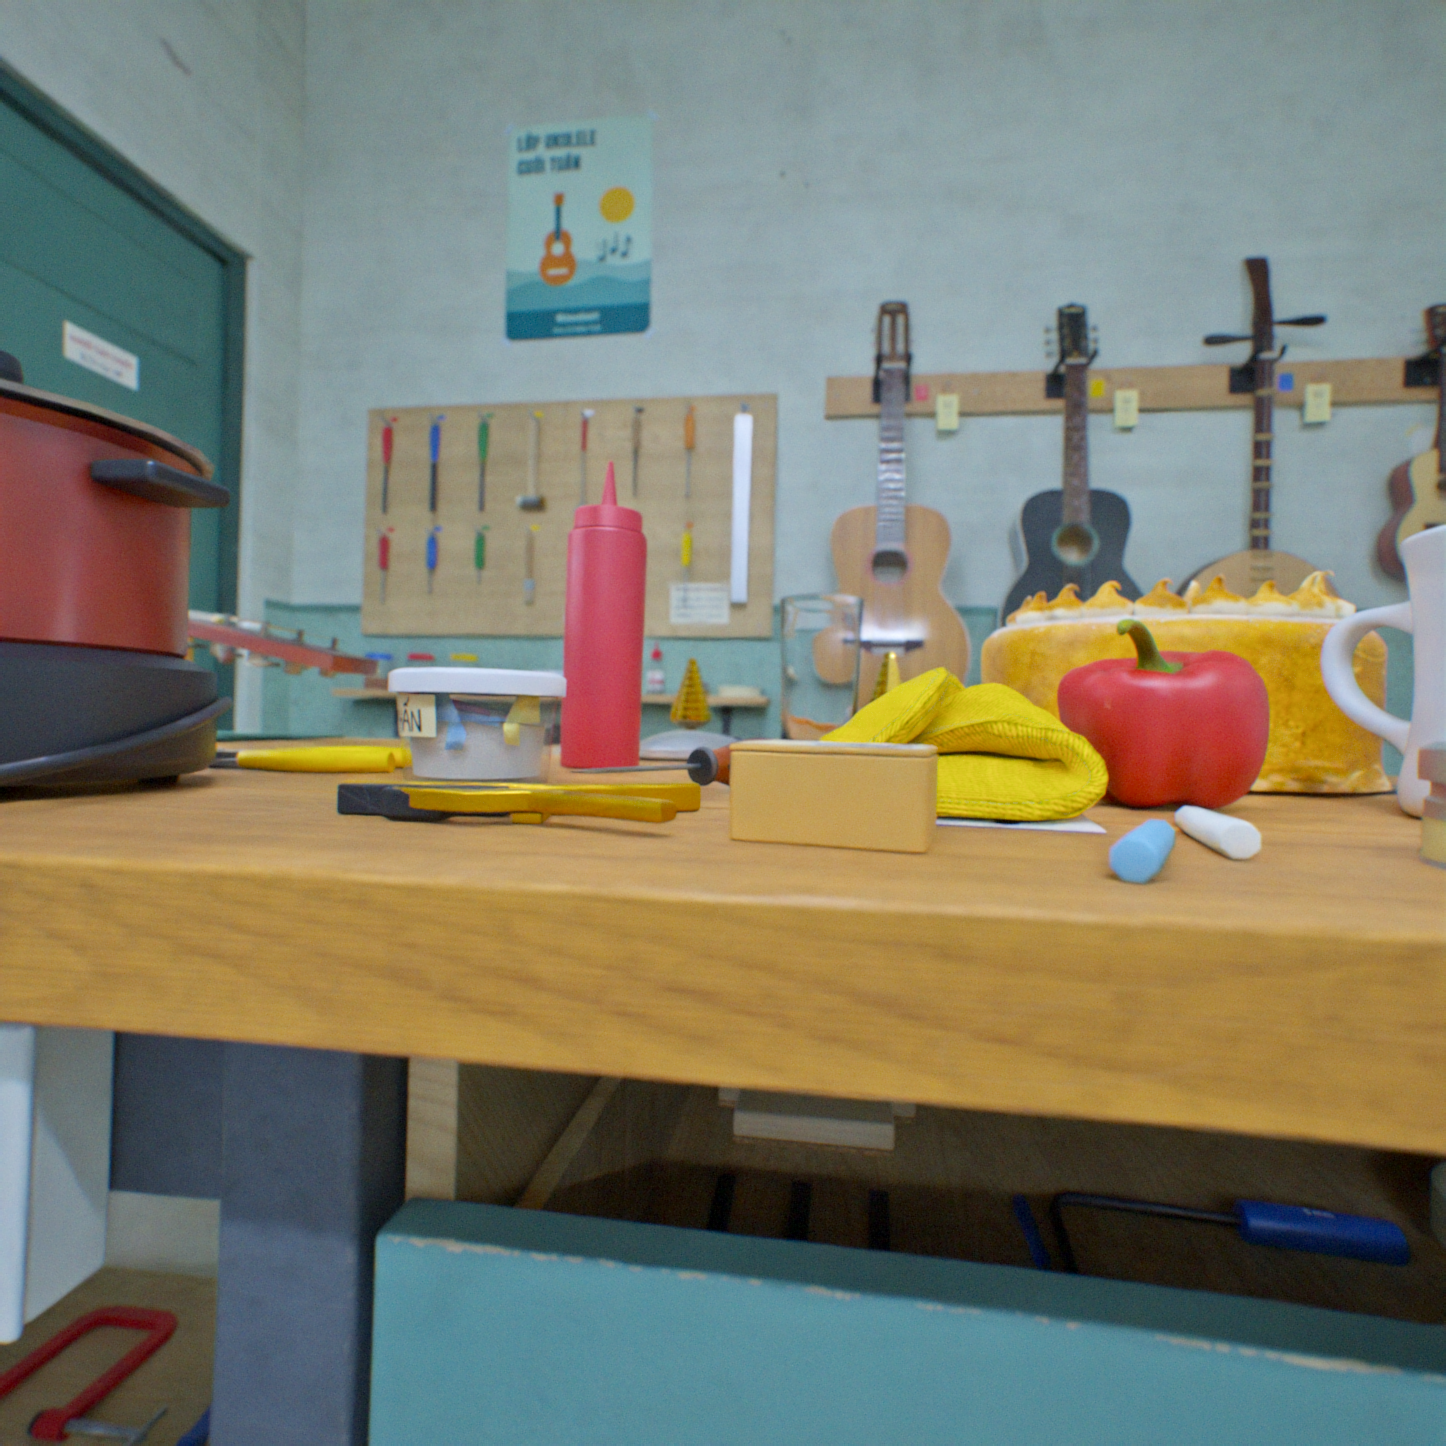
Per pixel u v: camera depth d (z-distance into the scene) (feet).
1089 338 6.266
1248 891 0.572
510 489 6.872
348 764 1.398
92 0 5.252
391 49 7.100
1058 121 6.304
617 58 6.810
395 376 7.087
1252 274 5.936
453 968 0.552
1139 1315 0.599
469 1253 0.654
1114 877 0.613
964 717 1.066
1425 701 1.096
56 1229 0.670
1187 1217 1.242
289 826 0.770
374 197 7.120
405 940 0.558
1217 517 6.132
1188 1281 1.141
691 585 6.646
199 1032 0.580
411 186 7.071
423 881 0.557
